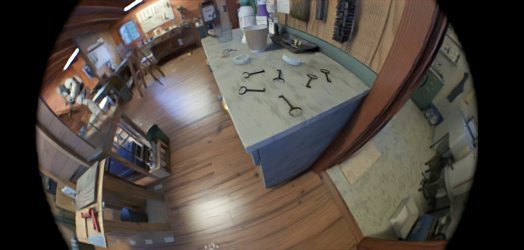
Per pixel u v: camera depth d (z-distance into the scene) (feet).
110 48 5.191
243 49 1.734
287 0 1.479
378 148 3.521
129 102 7.013
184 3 7.155
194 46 11.041
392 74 0.747
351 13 0.756
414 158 2.880
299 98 1.046
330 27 1.202
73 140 0.824
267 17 1.842
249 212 3.043
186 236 2.632
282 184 3.394
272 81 1.200
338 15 0.812
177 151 4.241
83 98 1.919
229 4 3.874
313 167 3.406
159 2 5.689
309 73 1.208
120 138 4.783
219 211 3.088
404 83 0.715
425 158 2.656
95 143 1.747
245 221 2.913
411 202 1.870
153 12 6.150
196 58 8.747
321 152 2.653
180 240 2.539
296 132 1.097
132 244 2.093
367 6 0.582
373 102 1.128
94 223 0.682
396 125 3.907
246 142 0.862
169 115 5.354
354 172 3.240
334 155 2.302
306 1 1.140
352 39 1.028
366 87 1.101
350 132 1.698
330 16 1.083
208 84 6.281
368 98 1.179
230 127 4.608
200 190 3.441
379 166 3.166
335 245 2.199
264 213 3.004
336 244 2.209
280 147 1.204
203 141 4.384
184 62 8.746
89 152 1.292
